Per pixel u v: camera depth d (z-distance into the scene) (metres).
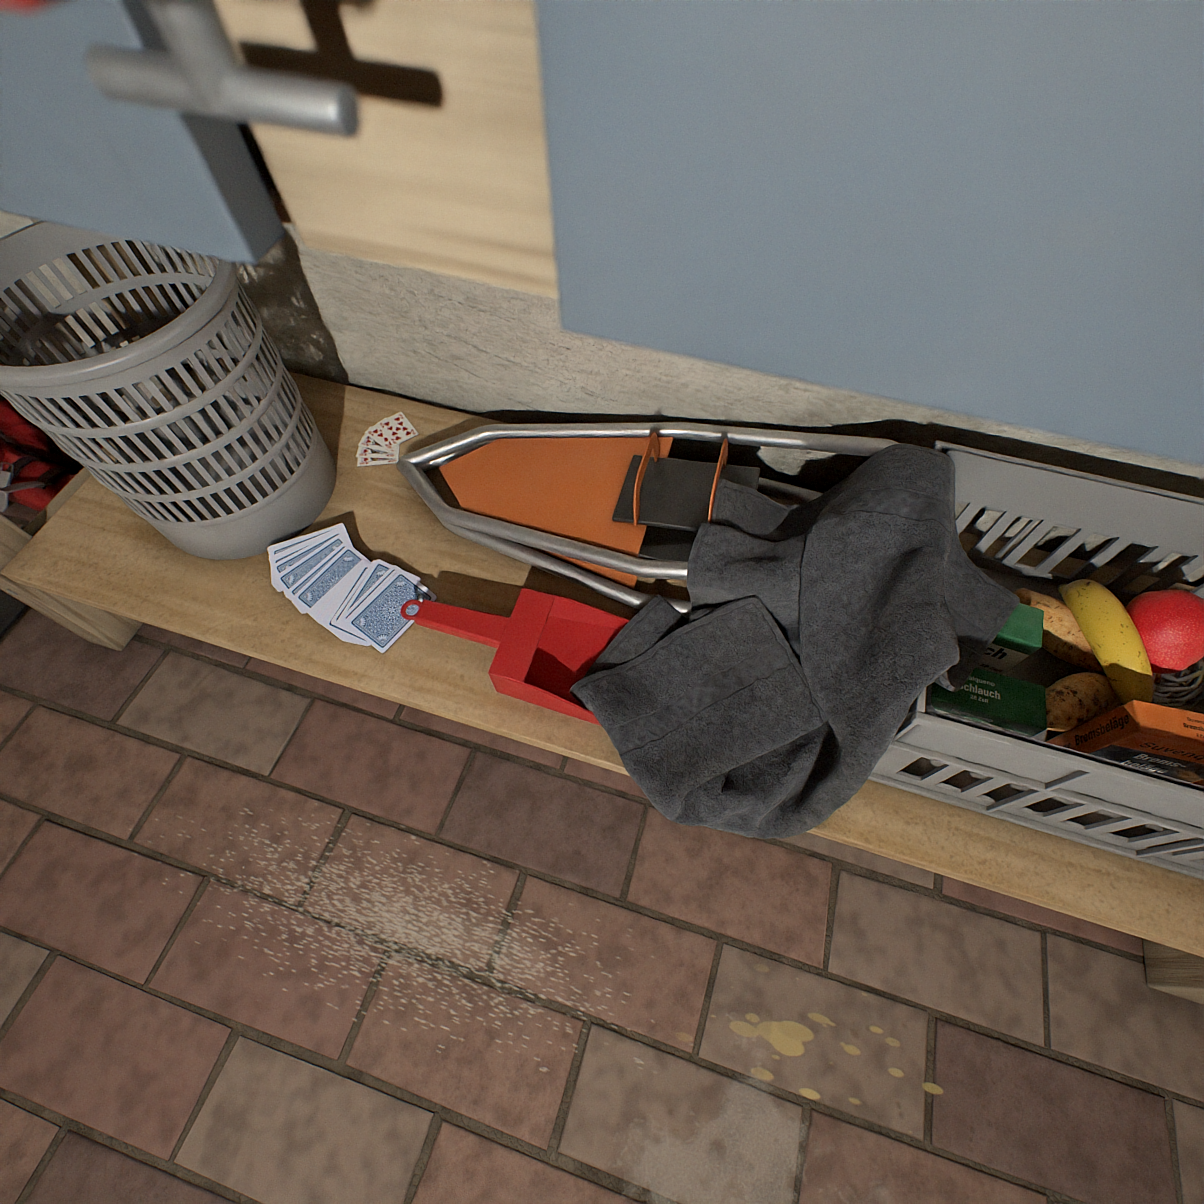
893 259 0.124
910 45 0.097
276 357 0.654
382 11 0.130
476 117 0.142
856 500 0.577
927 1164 0.626
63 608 0.803
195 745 0.835
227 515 0.667
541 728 0.630
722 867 0.763
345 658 0.667
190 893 0.746
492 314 0.711
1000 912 0.743
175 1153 0.630
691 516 0.656
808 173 0.116
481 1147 0.631
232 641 0.676
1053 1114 0.646
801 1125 0.643
